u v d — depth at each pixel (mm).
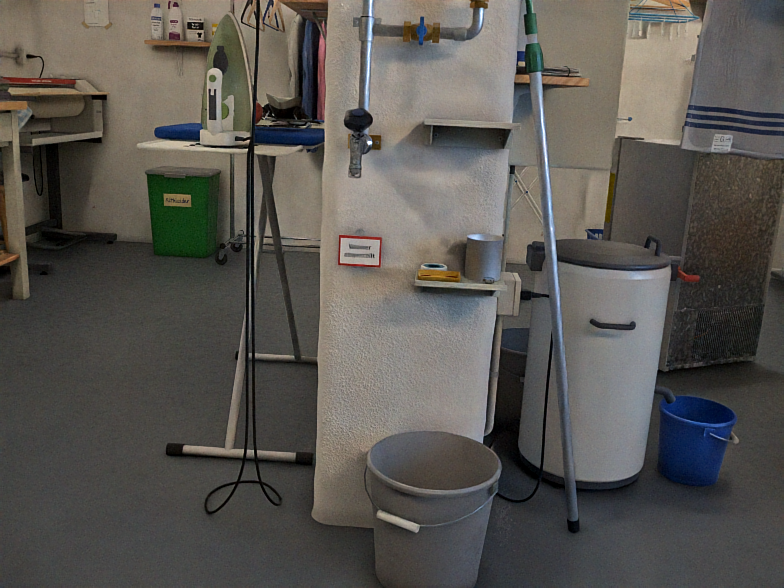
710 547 1777
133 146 4706
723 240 2858
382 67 1539
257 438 2224
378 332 1681
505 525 1833
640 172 2964
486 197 1597
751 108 1836
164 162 4723
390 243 1630
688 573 1674
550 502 1948
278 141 1818
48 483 1915
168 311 3414
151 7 4496
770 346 3338
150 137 4688
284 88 4578
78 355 2815
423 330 1675
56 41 4574
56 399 2419
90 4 4507
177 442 2173
